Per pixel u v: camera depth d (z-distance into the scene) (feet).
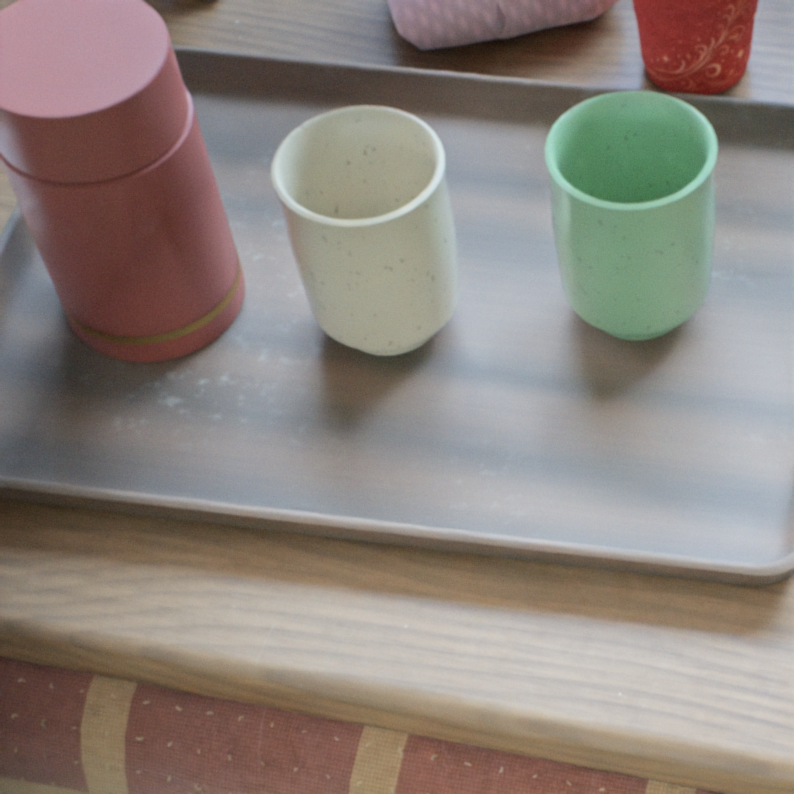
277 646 2.245
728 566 2.215
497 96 2.719
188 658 2.246
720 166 2.667
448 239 2.355
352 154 2.395
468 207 2.633
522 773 2.240
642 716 2.178
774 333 2.487
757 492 2.338
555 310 2.519
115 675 2.305
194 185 2.321
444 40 2.780
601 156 2.417
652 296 2.369
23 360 2.489
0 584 2.306
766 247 2.576
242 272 2.542
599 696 2.195
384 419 2.419
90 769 2.345
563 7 2.786
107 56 2.196
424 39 2.768
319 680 2.222
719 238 2.587
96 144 2.179
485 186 2.655
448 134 2.717
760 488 2.342
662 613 2.259
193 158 2.302
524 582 2.289
